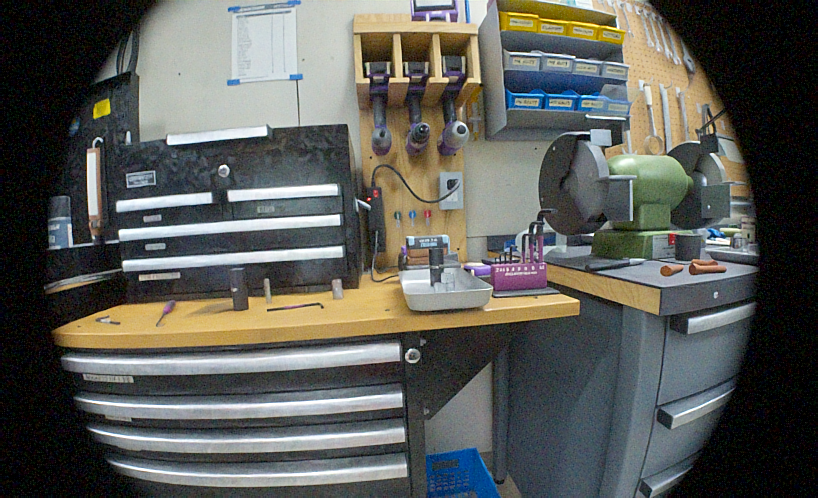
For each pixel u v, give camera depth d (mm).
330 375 492
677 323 430
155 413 441
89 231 833
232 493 499
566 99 861
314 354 457
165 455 481
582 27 842
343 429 487
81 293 595
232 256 649
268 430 486
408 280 692
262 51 945
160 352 467
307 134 665
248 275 687
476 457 1058
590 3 857
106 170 815
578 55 961
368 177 1006
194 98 942
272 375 483
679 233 603
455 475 1081
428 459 1060
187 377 471
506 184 1072
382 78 837
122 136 807
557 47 917
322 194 654
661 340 446
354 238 700
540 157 1073
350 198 690
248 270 685
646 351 444
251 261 654
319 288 705
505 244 902
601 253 747
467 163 1051
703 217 663
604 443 575
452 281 551
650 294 421
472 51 811
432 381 593
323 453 506
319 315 512
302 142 666
